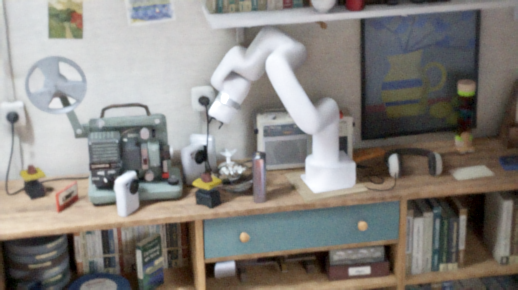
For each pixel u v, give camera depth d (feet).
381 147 12.459
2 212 11.200
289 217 11.308
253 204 11.225
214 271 12.124
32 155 11.888
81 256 11.983
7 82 11.492
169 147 11.203
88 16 11.401
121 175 11.175
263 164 11.078
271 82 12.024
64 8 11.324
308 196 11.296
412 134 12.497
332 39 11.950
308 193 11.359
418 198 12.059
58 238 11.650
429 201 11.849
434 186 11.514
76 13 11.365
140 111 11.900
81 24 11.418
